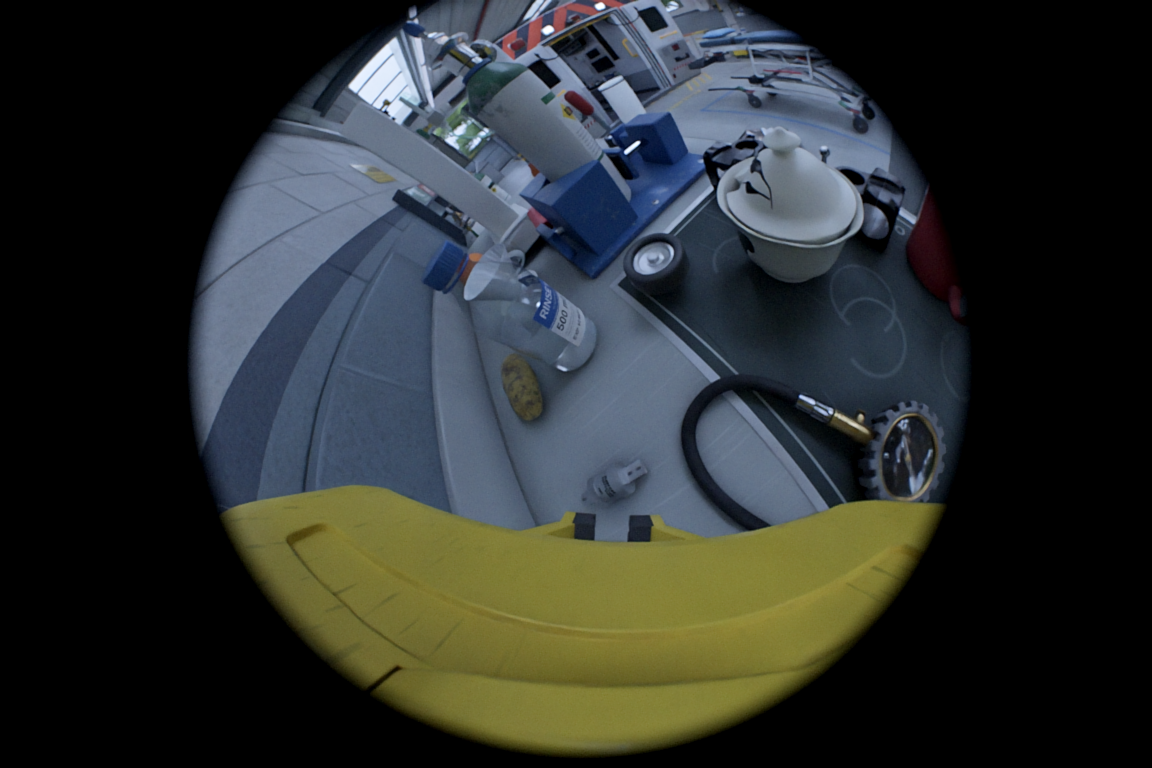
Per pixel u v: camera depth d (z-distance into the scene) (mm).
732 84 1411
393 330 318
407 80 1895
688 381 192
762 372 156
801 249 100
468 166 5398
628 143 301
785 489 119
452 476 206
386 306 337
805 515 102
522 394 264
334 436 149
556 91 1881
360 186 554
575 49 2347
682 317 212
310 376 156
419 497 185
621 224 271
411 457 210
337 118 1098
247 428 69
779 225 106
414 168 332
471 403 310
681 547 50
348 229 360
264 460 74
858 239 111
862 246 109
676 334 211
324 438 139
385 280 378
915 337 69
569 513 100
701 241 221
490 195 458
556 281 346
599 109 2387
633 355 232
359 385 210
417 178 350
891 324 87
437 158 342
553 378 287
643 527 85
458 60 98
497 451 281
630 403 219
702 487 149
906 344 76
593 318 279
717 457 159
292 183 222
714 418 170
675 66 1837
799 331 143
